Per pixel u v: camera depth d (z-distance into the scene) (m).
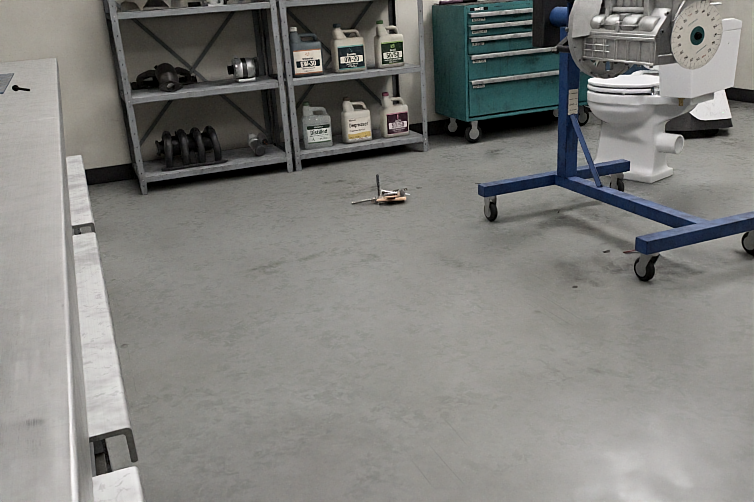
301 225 3.573
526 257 2.990
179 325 2.583
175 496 1.706
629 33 2.724
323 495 1.677
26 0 4.194
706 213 3.368
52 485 0.295
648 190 3.765
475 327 2.426
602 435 1.825
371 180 4.296
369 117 4.818
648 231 3.190
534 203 3.676
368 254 3.136
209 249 3.324
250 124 4.888
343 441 1.869
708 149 4.496
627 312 2.461
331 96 5.043
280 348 2.371
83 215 0.845
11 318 0.454
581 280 2.736
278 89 4.891
